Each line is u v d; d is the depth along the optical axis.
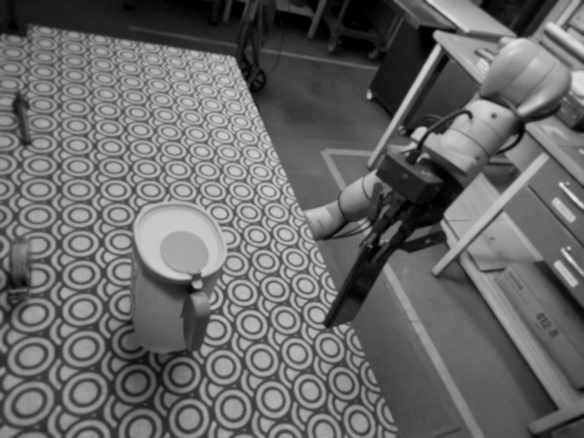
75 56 1.118
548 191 1.585
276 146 2.451
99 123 0.978
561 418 1.591
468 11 2.745
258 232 0.912
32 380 0.589
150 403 0.618
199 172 0.977
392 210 0.598
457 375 1.782
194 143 1.040
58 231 0.757
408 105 2.277
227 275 0.811
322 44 3.665
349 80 3.360
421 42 2.747
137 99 1.082
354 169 2.553
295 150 2.486
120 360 0.645
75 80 1.053
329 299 0.853
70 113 0.968
